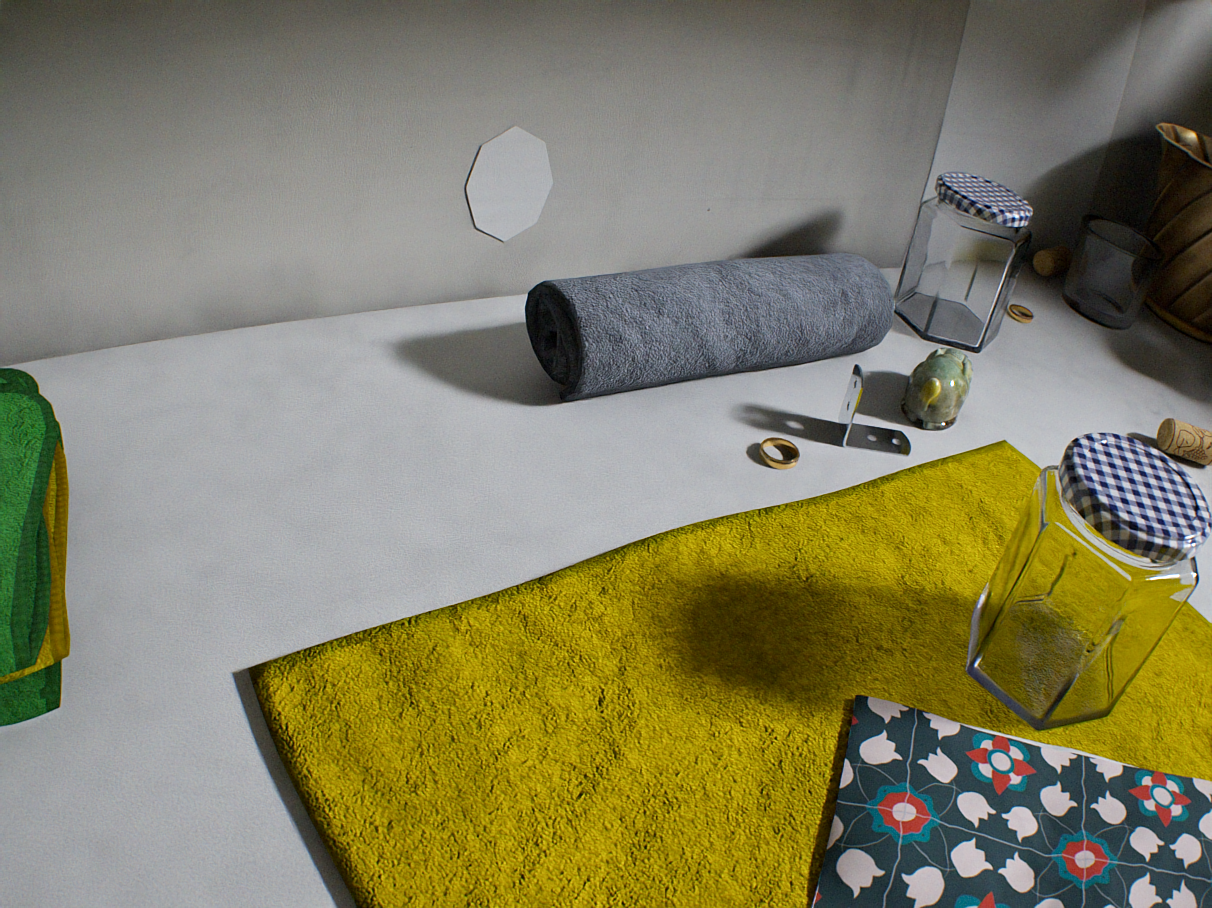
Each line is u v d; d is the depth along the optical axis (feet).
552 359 1.539
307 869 0.849
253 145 1.437
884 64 1.832
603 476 1.417
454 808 0.924
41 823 0.809
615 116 1.684
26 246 1.347
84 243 1.398
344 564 1.201
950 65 1.896
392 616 1.143
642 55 1.624
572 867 0.890
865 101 1.876
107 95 1.266
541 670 1.091
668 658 1.134
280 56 1.362
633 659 1.125
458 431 1.458
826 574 1.286
